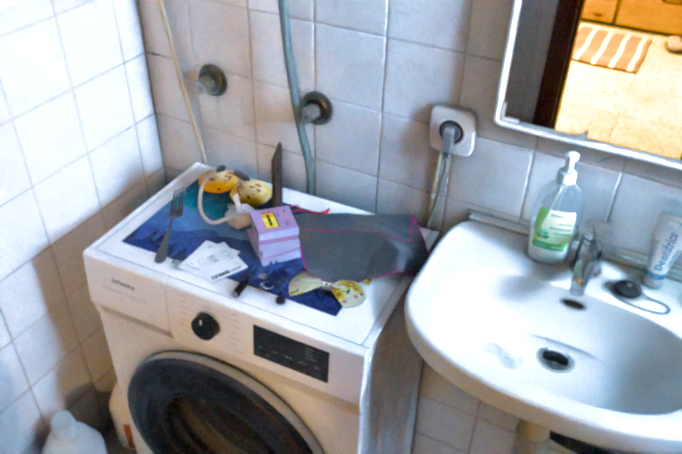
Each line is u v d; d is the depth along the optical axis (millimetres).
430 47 1199
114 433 1824
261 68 1401
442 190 1350
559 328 1209
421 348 1086
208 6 1381
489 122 1222
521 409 997
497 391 1001
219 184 1455
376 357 1172
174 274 1244
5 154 1274
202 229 1355
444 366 1051
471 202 1334
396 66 1251
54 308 1513
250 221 1344
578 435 976
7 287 1373
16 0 1014
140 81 1546
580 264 1134
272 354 1188
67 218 1467
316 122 1389
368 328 1143
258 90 1436
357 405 1158
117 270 1271
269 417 1242
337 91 1343
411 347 1467
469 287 1221
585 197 1212
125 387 1514
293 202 1441
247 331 1191
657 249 1152
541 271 1211
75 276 1543
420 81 1244
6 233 1330
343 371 1132
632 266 1221
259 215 1284
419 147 1321
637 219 1188
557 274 1205
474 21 1136
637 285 1154
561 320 1206
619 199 1184
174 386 1317
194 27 1427
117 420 1705
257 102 1455
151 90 1591
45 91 1315
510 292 1224
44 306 1482
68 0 1300
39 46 1272
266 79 1410
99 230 1570
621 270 1217
